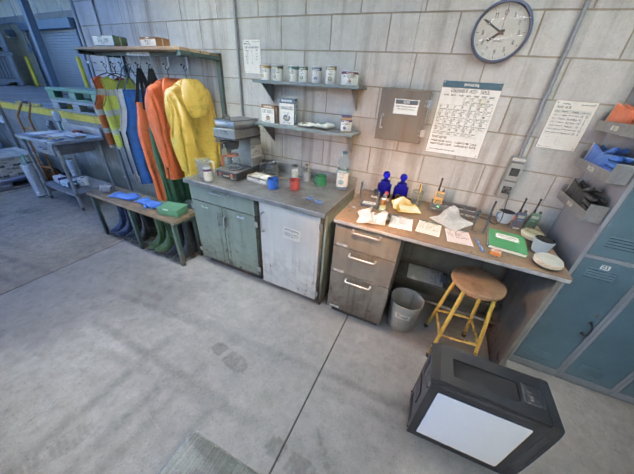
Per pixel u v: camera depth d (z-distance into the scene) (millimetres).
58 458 1183
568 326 1527
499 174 1710
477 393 1072
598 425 1463
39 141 2951
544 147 1545
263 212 1945
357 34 1695
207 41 2162
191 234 2539
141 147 2573
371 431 1376
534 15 1325
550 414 1018
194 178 2103
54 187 3394
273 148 2359
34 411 1342
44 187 3607
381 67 1722
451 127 1703
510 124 1569
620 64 1274
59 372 1530
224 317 1983
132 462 1194
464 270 1643
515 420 1042
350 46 1742
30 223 2992
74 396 1421
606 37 1254
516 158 1596
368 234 1607
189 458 544
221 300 2136
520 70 1442
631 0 1171
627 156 1198
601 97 1354
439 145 1780
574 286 1418
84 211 3339
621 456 1332
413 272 2138
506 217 1683
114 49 2092
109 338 1755
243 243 2197
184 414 1386
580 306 1450
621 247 1251
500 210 1725
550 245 1347
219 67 2191
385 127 1800
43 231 2862
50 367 1551
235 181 2102
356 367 1694
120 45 2199
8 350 1624
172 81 2142
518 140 1587
